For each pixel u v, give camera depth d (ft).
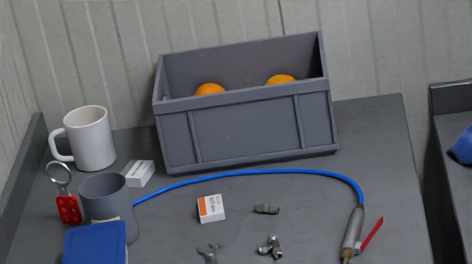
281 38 6.845
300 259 5.693
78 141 6.713
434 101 7.017
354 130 6.735
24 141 6.877
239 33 6.912
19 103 6.945
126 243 5.899
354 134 6.693
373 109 6.920
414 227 5.767
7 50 6.831
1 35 6.747
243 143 6.481
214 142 6.478
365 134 6.672
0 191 6.373
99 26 6.920
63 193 6.257
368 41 6.908
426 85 7.035
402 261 5.534
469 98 6.998
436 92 6.987
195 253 5.893
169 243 6.014
